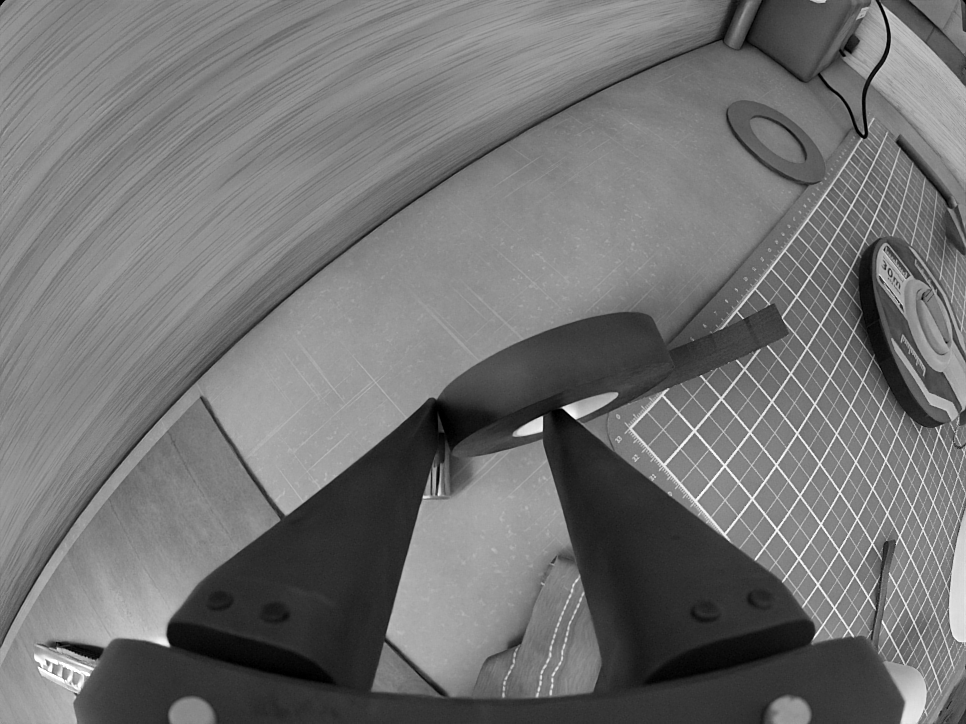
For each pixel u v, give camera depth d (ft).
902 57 0.977
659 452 0.703
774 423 0.720
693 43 1.082
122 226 0.411
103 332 0.488
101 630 0.562
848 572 0.629
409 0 0.457
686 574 0.202
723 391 0.736
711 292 0.807
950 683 0.478
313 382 0.738
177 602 0.603
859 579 0.623
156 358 0.621
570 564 0.622
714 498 0.681
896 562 0.626
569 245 0.826
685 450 0.705
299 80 0.461
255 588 0.190
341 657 0.174
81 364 0.481
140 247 0.458
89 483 0.636
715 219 0.863
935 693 0.481
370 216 0.807
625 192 0.872
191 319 0.634
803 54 1.007
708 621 0.166
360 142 0.637
